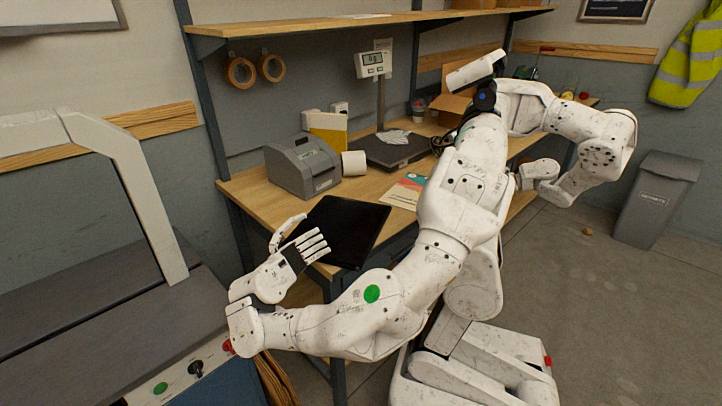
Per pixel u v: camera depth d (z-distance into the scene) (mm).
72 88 1007
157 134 1203
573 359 1655
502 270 2199
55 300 1001
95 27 979
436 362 1124
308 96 1573
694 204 2366
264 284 648
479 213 534
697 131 2216
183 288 1034
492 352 1219
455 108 1759
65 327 924
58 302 994
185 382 923
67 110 737
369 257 1034
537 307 1934
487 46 2552
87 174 1113
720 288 2034
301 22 1140
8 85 913
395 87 1978
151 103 1165
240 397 1113
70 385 777
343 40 1591
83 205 1138
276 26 1015
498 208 550
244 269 1692
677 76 2143
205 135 1337
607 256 2298
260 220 1195
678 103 2178
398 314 498
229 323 646
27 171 1006
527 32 2724
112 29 1020
